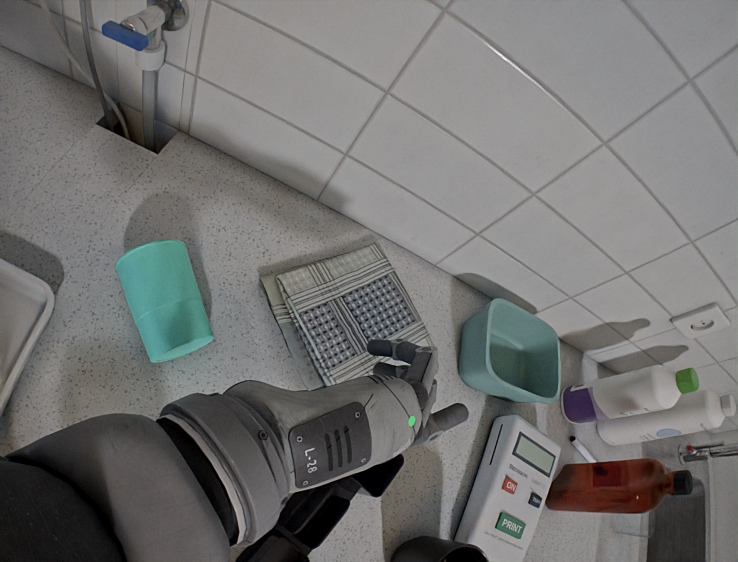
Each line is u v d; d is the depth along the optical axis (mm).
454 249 514
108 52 345
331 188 473
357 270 467
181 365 346
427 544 337
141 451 101
